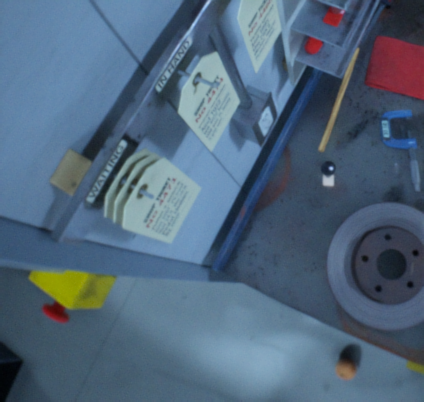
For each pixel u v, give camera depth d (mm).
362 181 1023
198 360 1596
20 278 1717
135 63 439
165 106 531
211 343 1626
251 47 540
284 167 1041
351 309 882
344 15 785
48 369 1552
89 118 399
